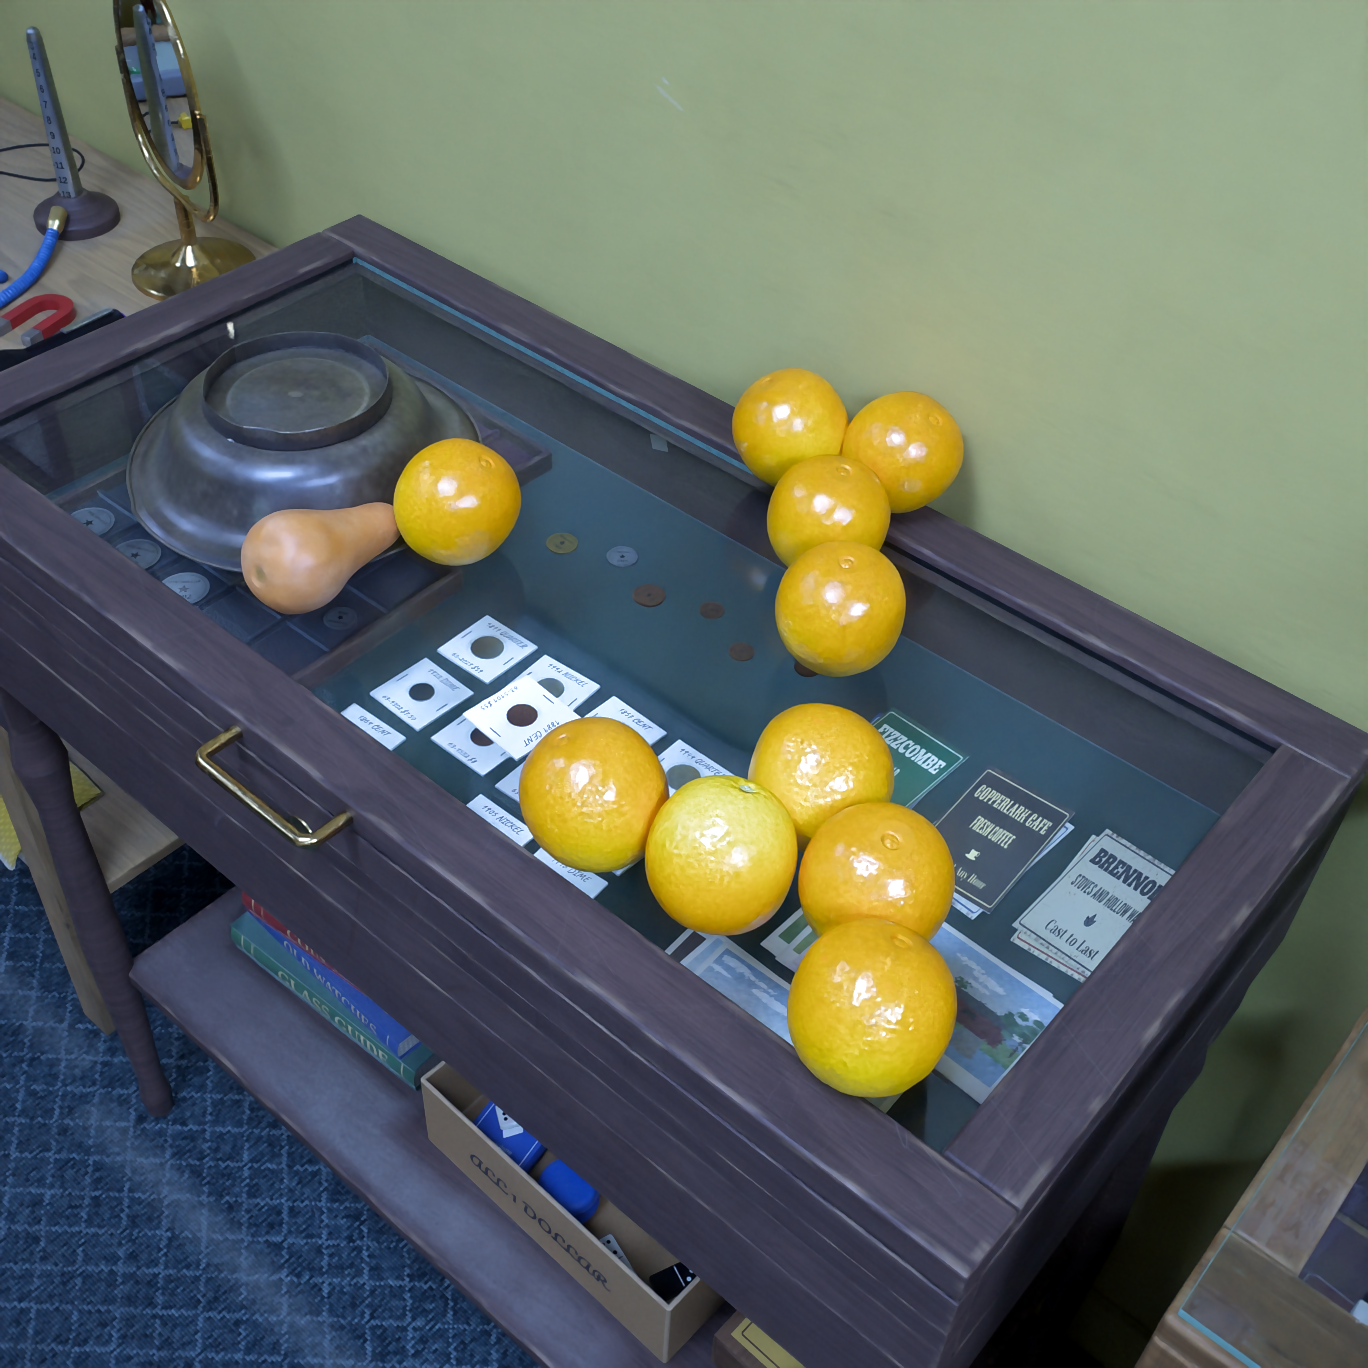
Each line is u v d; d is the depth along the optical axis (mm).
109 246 1533
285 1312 1598
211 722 976
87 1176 1695
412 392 1126
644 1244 1389
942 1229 726
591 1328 1337
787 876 821
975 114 970
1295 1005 1175
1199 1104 1304
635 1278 1267
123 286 1481
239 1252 1641
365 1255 1644
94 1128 1736
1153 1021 813
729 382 1236
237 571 1047
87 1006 1807
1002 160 974
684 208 1173
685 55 1098
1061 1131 765
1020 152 963
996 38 935
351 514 1025
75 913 1494
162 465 1101
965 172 996
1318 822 919
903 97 998
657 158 1165
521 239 1314
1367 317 872
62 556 1042
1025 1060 793
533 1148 1430
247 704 950
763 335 1185
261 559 983
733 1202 829
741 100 1085
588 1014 834
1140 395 994
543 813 835
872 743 857
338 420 1087
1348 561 957
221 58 1465
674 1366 1317
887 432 1055
